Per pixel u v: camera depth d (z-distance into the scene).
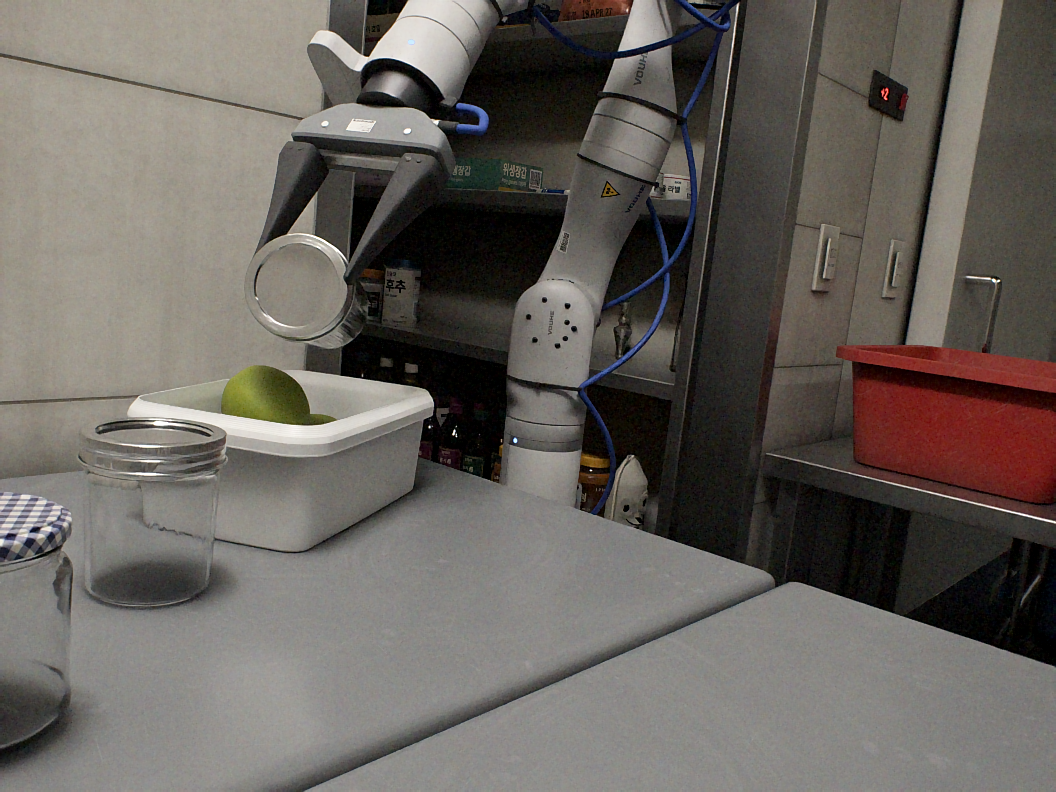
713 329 1.656
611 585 0.590
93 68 0.701
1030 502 1.450
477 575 0.582
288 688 0.413
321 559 0.581
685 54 1.908
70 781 0.330
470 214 2.434
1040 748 0.432
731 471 1.647
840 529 2.011
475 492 0.779
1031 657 3.110
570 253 1.068
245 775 0.346
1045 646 3.225
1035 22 2.080
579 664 0.484
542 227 2.274
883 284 1.937
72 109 0.696
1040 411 1.415
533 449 1.036
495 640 0.488
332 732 0.381
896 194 1.901
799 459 1.613
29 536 0.327
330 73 0.727
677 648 0.502
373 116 0.686
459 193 2.090
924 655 0.529
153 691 0.398
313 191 0.697
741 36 1.637
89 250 0.724
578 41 1.894
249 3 0.784
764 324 1.590
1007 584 2.813
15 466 0.712
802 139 1.553
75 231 0.713
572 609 0.542
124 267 0.747
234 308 0.826
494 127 2.362
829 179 1.660
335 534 0.629
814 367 1.759
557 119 2.226
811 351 1.736
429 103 0.701
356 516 0.656
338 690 0.416
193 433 0.509
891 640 0.547
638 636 0.525
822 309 1.739
